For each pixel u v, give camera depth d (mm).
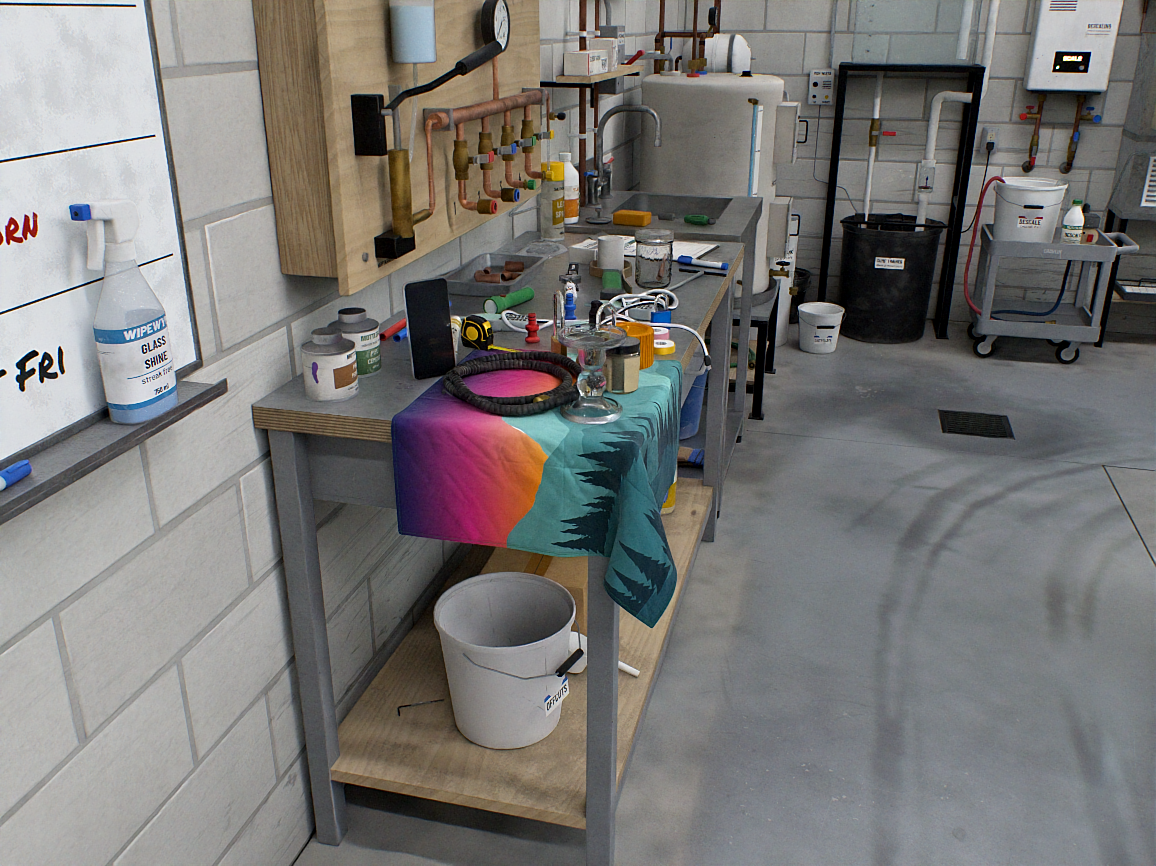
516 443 1510
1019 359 4738
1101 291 4468
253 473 1641
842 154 5161
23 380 1134
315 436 1667
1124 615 2714
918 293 4871
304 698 1827
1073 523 3206
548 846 1952
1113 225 4967
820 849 1947
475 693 1874
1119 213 4705
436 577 2498
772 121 3797
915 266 4800
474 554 2629
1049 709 2344
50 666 1241
